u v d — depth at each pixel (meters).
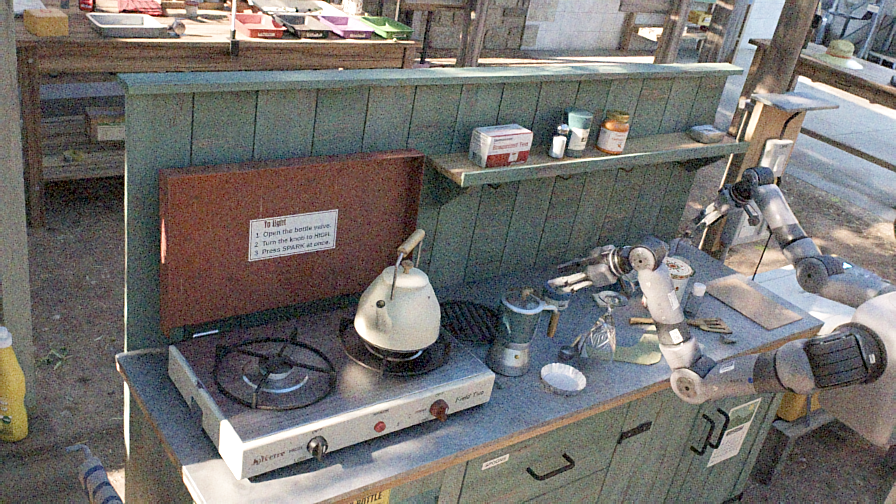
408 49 4.575
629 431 2.057
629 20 9.366
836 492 3.150
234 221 1.678
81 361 3.057
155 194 1.621
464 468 1.714
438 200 2.034
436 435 1.681
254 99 1.650
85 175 3.862
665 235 2.738
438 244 2.140
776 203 2.250
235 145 1.673
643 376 2.005
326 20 4.418
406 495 1.640
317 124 1.762
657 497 2.359
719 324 2.295
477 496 1.792
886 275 5.088
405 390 1.646
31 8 3.826
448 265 2.198
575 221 2.426
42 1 3.965
